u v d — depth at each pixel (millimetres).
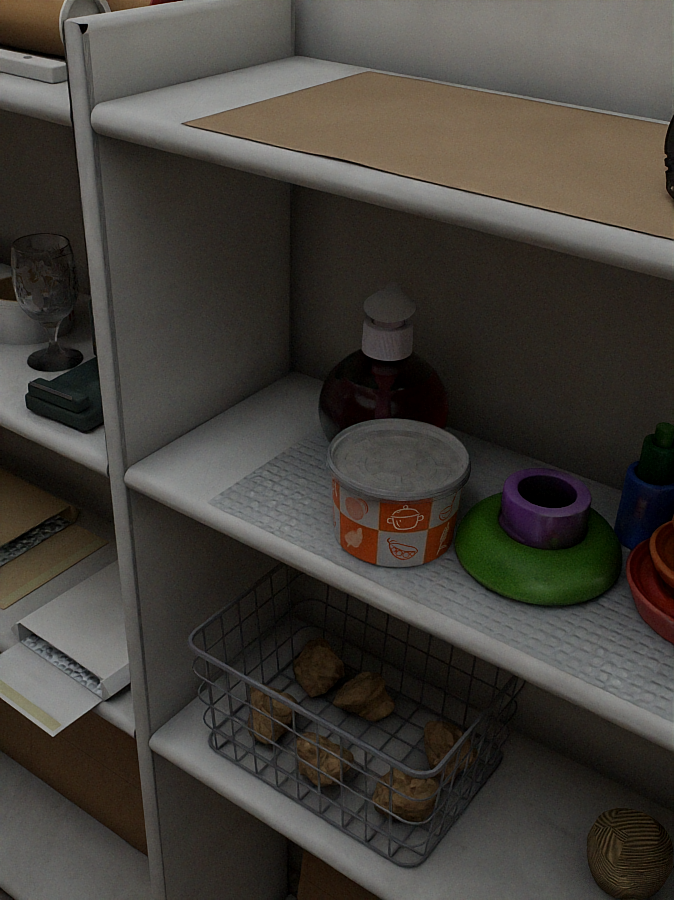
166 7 832
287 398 1089
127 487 979
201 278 967
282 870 1566
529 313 954
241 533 899
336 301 1086
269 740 1048
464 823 1060
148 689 1117
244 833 1420
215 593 1163
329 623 1311
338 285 1076
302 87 861
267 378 1108
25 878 1627
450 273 988
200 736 1150
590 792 1098
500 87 881
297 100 822
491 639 781
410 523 820
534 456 1017
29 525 1426
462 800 1085
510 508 818
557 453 999
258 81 876
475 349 1006
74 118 808
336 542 878
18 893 1607
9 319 1164
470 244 962
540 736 1170
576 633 788
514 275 947
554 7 826
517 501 813
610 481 977
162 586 1076
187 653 1157
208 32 871
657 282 869
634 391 923
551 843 1042
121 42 800
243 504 922
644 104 815
